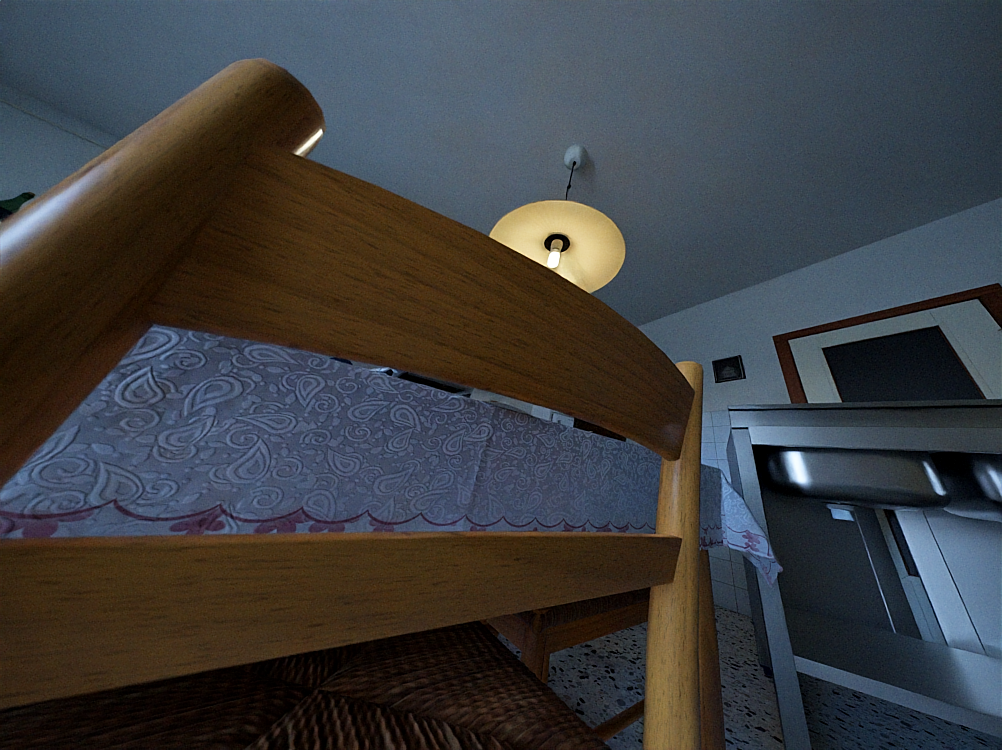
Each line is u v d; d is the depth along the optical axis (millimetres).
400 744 190
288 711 210
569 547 149
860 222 1747
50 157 1601
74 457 150
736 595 1591
